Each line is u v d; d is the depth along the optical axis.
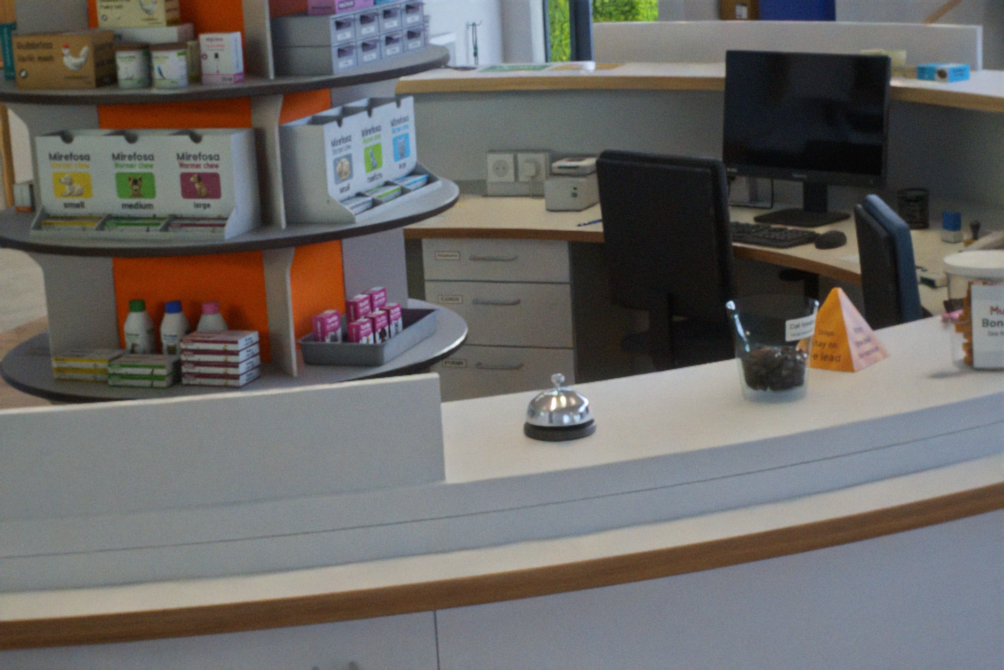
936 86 5.801
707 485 2.606
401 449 2.510
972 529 2.785
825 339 2.934
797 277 5.704
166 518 2.468
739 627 2.658
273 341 4.567
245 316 4.604
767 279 6.416
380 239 4.923
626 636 2.608
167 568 2.480
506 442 2.665
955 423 2.742
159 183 4.404
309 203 4.447
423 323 4.709
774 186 6.612
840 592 2.706
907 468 2.718
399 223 4.456
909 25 6.227
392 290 4.956
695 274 5.716
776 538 2.536
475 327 6.306
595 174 6.445
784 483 2.645
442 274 6.306
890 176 6.395
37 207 4.603
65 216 4.510
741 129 6.127
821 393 2.807
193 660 2.505
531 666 2.581
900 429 2.703
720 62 6.663
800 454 2.646
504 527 2.538
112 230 4.433
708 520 2.581
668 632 2.625
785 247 5.646
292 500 2.482
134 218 4.452
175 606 2.392
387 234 4.928
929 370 2.890
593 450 2.610
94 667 2.498
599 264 6.396
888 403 2.741
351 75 4.326
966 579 2.794
